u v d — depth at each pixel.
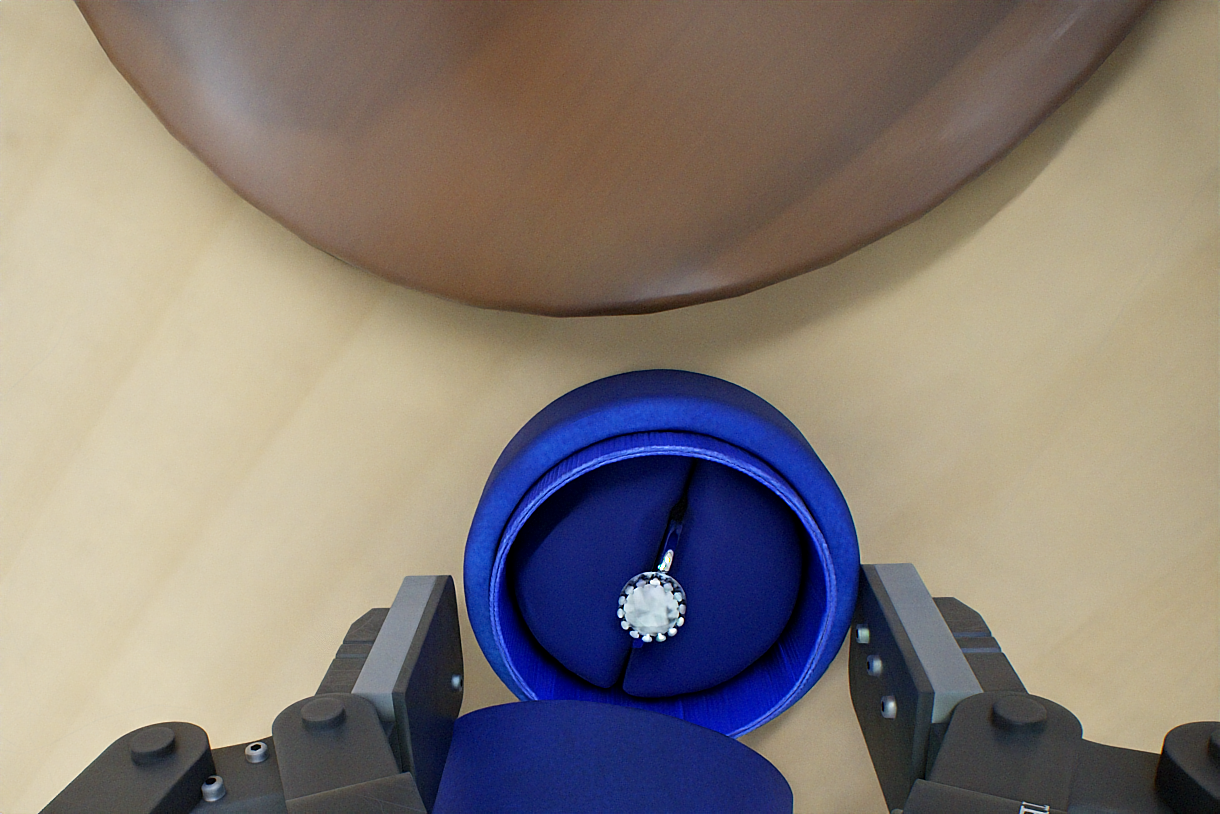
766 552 0.145
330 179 0.133
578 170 0.126
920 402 0.151
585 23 0.120
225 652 0.185
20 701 0.196
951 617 0.135
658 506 0.144
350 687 0.135
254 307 0.161
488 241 0.133
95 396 0.170
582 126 0.124
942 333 0.147
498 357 0.158
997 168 0.138
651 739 0.138
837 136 0.120
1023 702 0.105
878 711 0.134
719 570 0.145
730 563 0.145
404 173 0.129
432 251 0.136
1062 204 0.138
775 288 0.148
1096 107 0.133
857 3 0.115
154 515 0.177
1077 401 0.148
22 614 0.188
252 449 0.169
